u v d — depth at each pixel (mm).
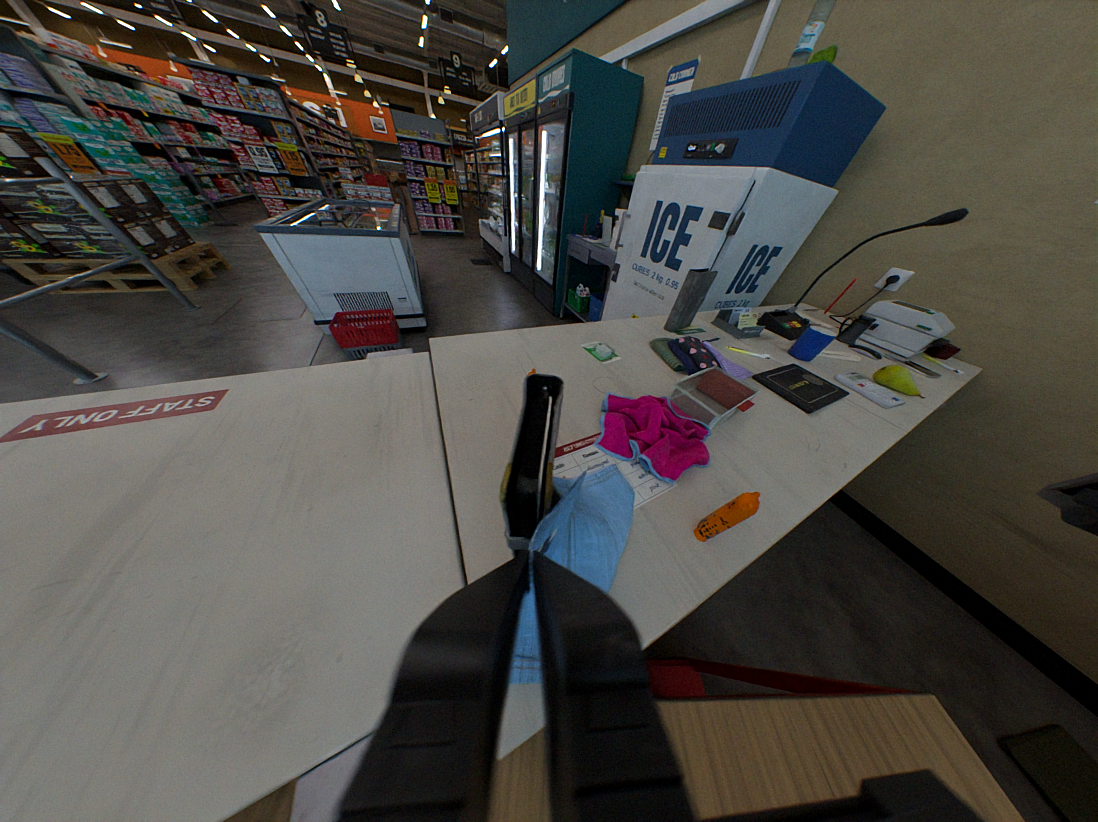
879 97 996
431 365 540
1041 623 936
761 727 288
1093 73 676
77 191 1643
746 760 269
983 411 952
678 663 779
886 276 1085
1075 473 821
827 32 1071
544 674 74
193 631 208
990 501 981
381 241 1796
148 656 195
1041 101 741
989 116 814
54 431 324
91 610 209
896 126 977
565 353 634
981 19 788
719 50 1431
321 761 171
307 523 281
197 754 166
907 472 1167
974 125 840
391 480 331
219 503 285
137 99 4378
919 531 1173
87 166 3500
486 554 280
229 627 213
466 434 404
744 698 308
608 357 642
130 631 204
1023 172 788
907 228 698
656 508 345
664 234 1293
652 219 1337
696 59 1546
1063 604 888
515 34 3363
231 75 3630
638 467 393
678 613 258
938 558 1137
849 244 1167
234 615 219
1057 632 910
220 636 208
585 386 539
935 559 1146
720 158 1065
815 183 1038
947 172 905
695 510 350
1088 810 698
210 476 306
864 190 1088
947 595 1135
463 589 74
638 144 2081
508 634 84
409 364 526
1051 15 703
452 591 251
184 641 203
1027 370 857
